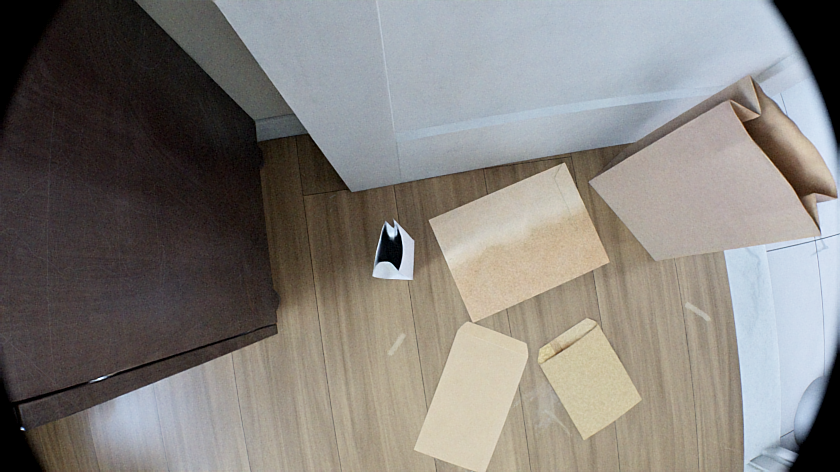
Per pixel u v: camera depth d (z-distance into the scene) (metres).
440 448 0.735
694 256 0.766
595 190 0.777
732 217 0.523
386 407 0.743
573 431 0.738
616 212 0.767
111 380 0.275
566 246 0.766
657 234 0.702
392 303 0.758
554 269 0.762
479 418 0.739
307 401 0.743
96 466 0.729
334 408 0.742
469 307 0.756
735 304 0.758
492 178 0.778
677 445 0.735
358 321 0.756
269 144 0.784
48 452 0.729
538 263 0.763
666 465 0.731
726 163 0.468
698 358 0.749
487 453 0.734
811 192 0.457
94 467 0.728
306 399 0.744
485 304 0.757
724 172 0.481
